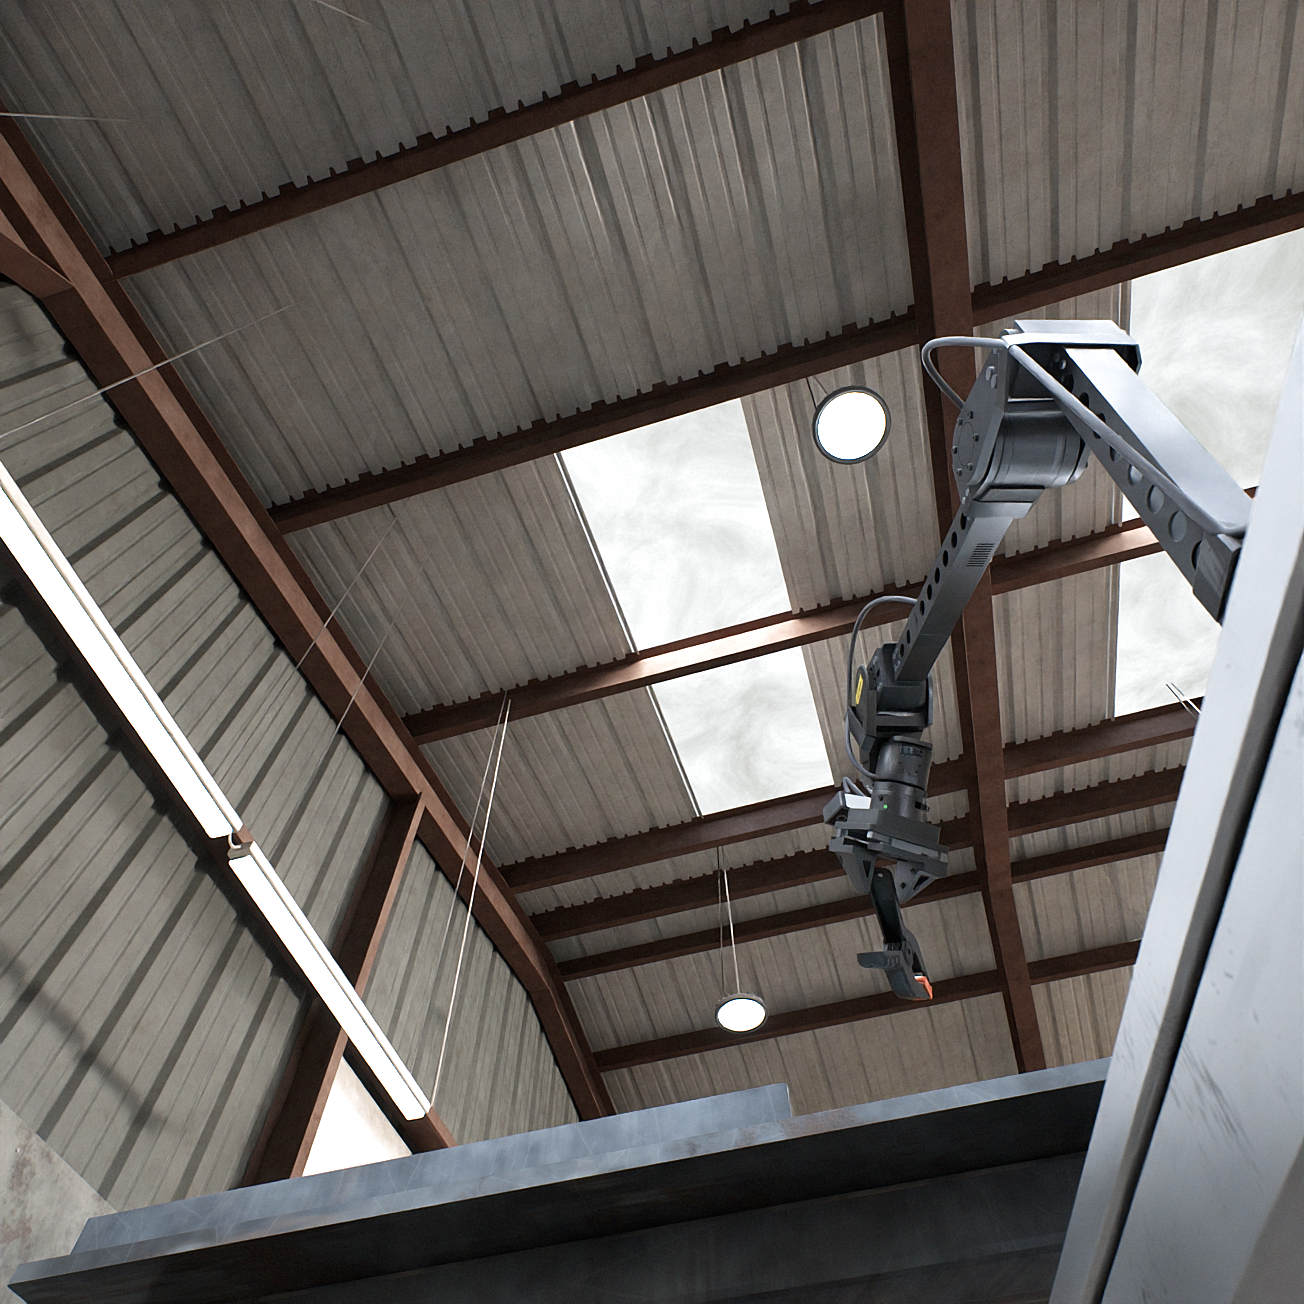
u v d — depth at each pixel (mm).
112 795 3171
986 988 6696
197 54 3403
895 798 982
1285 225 3798
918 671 974
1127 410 531
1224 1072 178
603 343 4156
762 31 3285
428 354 4144
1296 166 3849
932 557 4981
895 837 959
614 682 5180
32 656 2995
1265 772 163
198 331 4026
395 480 4441
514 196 3759
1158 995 198
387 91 3507
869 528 4844
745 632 5226
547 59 3471
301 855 4207
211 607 4027
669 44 3466
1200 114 3733
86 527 3393
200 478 3920
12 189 3327
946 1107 525
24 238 3302
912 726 1028
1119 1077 220
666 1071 7397
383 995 4592
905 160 3565
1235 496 462
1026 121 3689
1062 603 5230
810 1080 7332
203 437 4113
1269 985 162
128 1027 2977
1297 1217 165
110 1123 2815
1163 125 3725
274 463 4432
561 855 6363
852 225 3899
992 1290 525
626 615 5157
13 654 2919
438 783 5566
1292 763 151
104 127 3531
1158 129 3734
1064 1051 7124
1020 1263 511
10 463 3114
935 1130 533
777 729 5762
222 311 3979
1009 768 5806
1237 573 159
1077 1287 256
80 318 3485
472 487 4570
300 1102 3607
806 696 5601
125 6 3303
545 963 6771
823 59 3519
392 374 4192
